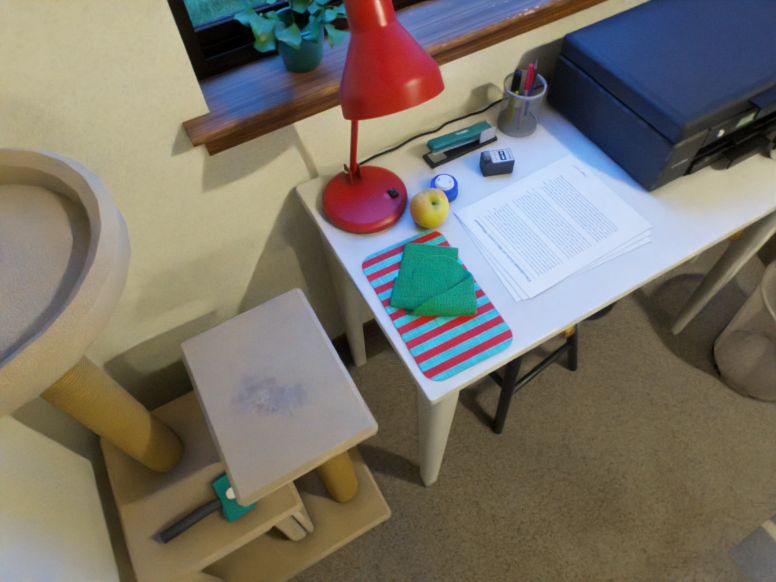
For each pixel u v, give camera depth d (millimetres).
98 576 998
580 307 884
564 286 907
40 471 973
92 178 579
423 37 942
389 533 1394
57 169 590
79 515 1036
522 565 1345
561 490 1438
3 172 609
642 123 947
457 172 1054
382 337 1699
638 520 1393
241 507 1047
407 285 901
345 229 976
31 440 994
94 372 816
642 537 1371
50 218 591
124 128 802
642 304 1734
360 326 1453
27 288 542
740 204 990
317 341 903
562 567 1340
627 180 1030
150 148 847
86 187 570
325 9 845
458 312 868
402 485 1457
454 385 819
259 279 1226
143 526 1058
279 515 1062
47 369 481
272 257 1193
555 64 1076
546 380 1605
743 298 1735
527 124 1117
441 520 1407
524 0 994
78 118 757
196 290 1146
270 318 929
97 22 682
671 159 937
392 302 887
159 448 1036
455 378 825
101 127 783
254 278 1215
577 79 1039
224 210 1021
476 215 990
